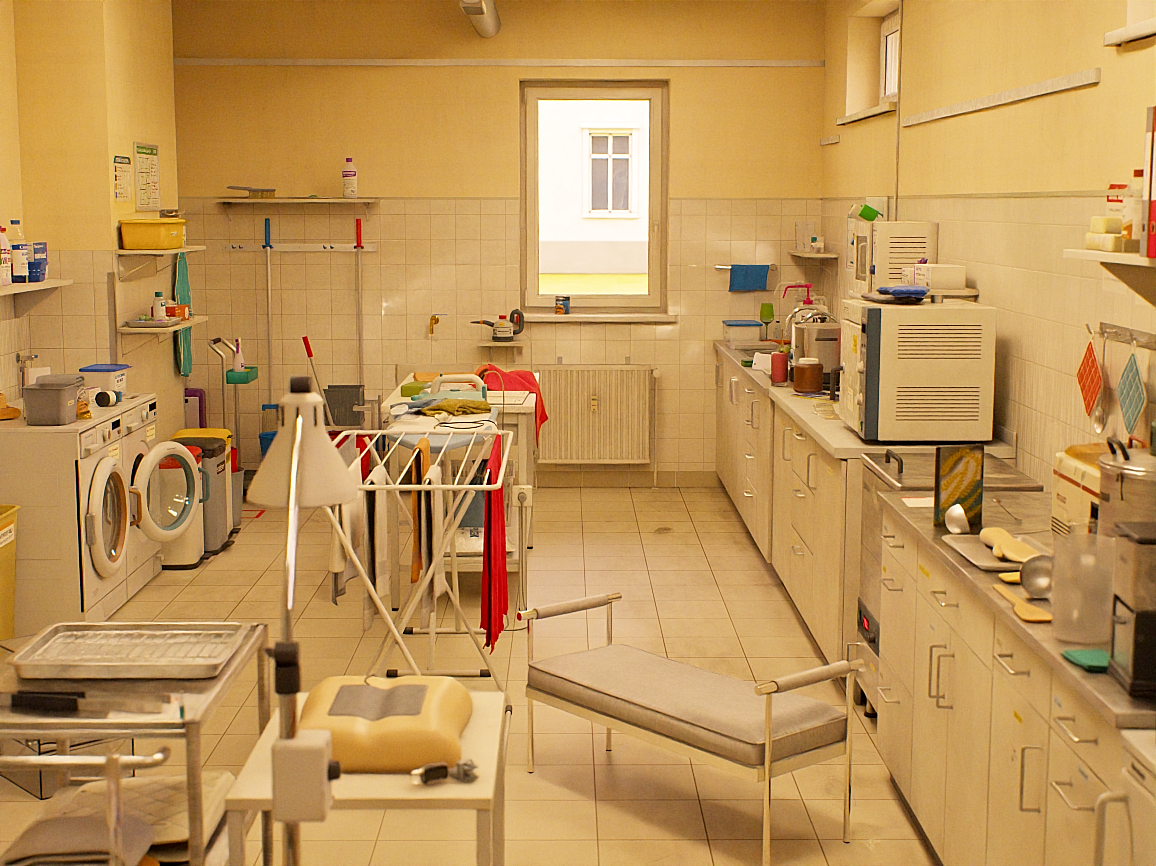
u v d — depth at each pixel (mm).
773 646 6384
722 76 9658
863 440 5674
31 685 2943
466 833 4481
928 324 5483
